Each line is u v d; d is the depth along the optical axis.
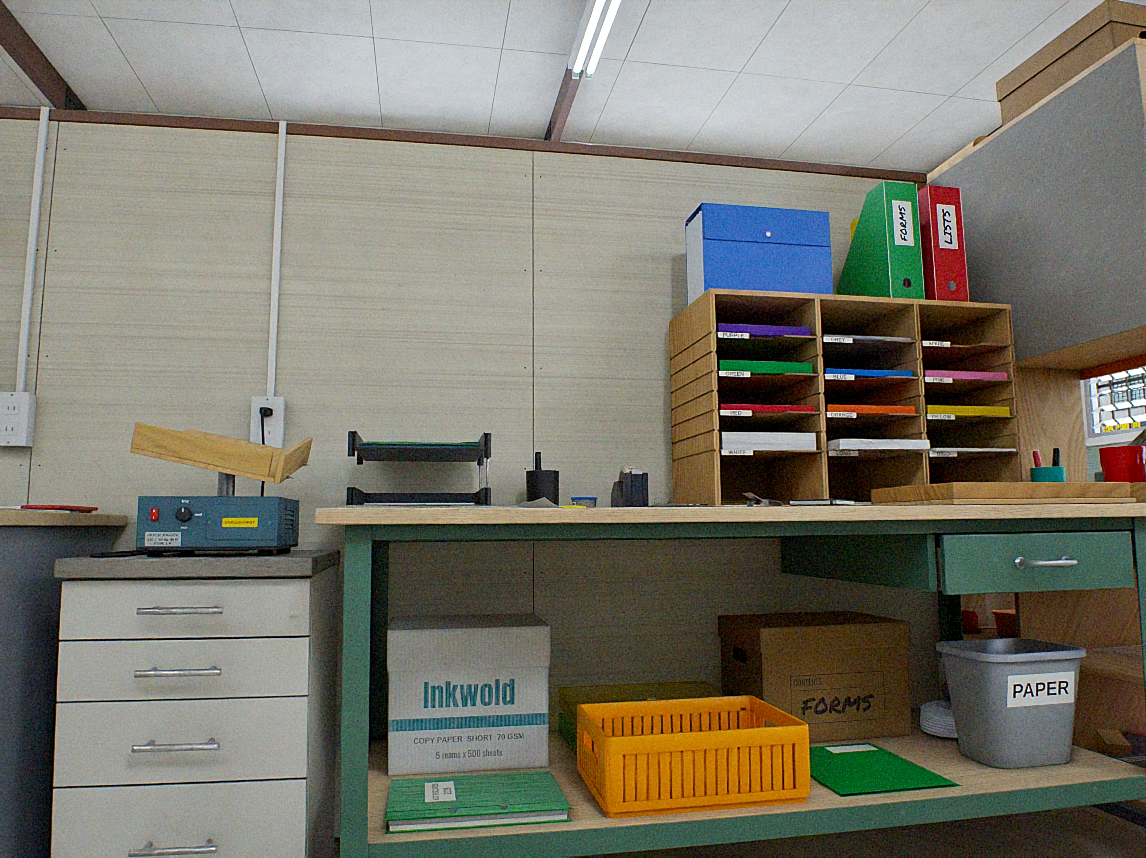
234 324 1.900
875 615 1.936
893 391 1.934
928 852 1.713
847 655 1.770
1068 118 1.788
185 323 1.880
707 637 2.016
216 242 1.915
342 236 1.971
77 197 1.869
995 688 1.515
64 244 1.851
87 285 1.850
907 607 2.122
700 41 3.846
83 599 1.339
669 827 1.276
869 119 4.600
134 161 1.902
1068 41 1.796
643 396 2.060
